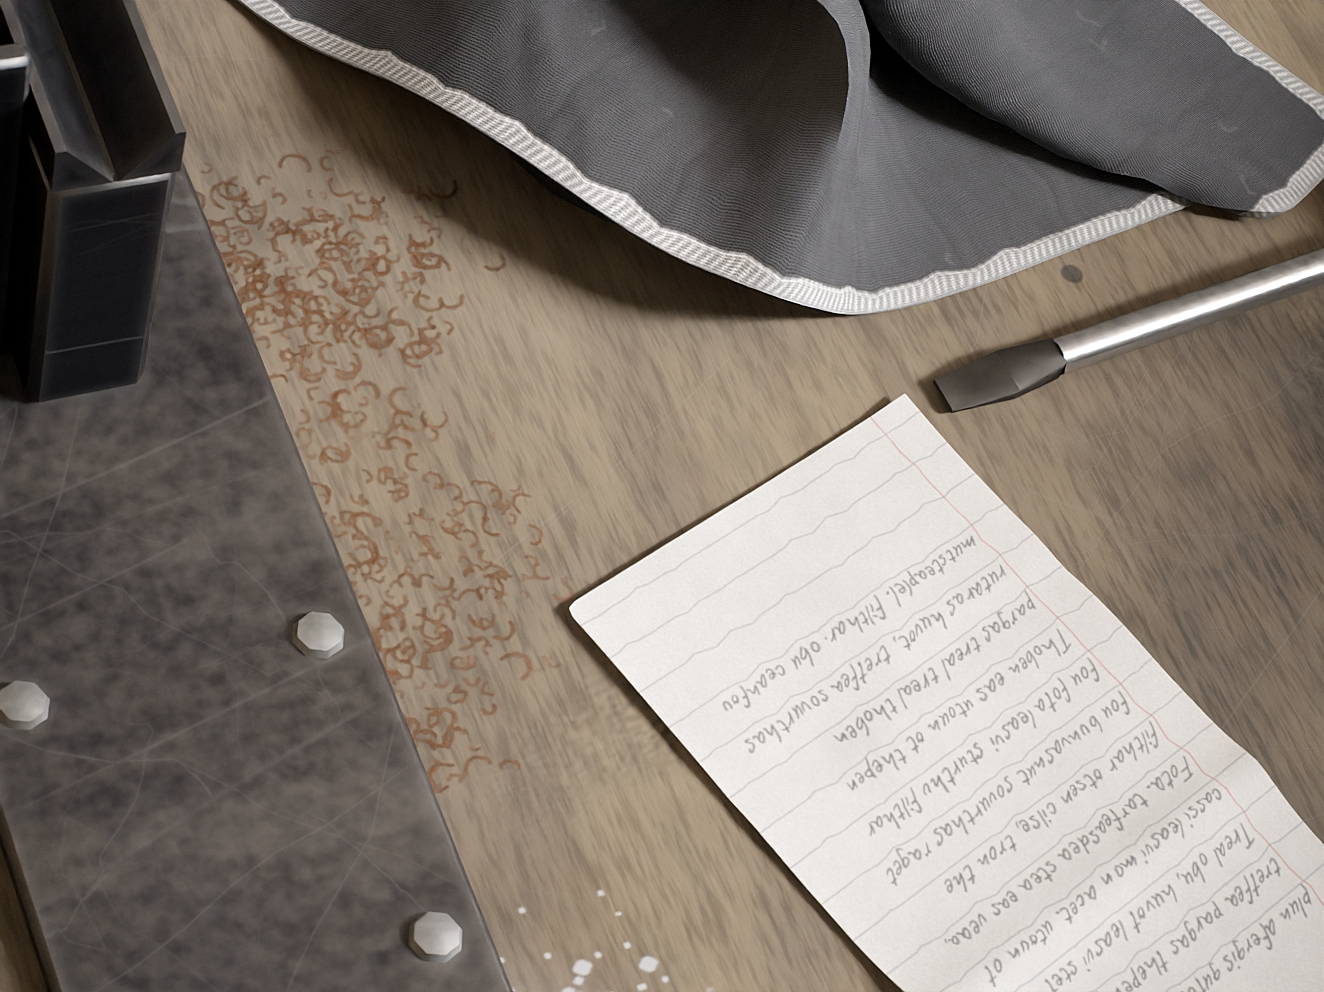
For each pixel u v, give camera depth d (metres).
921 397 0.492
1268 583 0.488
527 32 0.486
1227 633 0.481
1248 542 0.492
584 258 0.492
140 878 0.409
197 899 0.409
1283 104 0.547
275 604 0.437
